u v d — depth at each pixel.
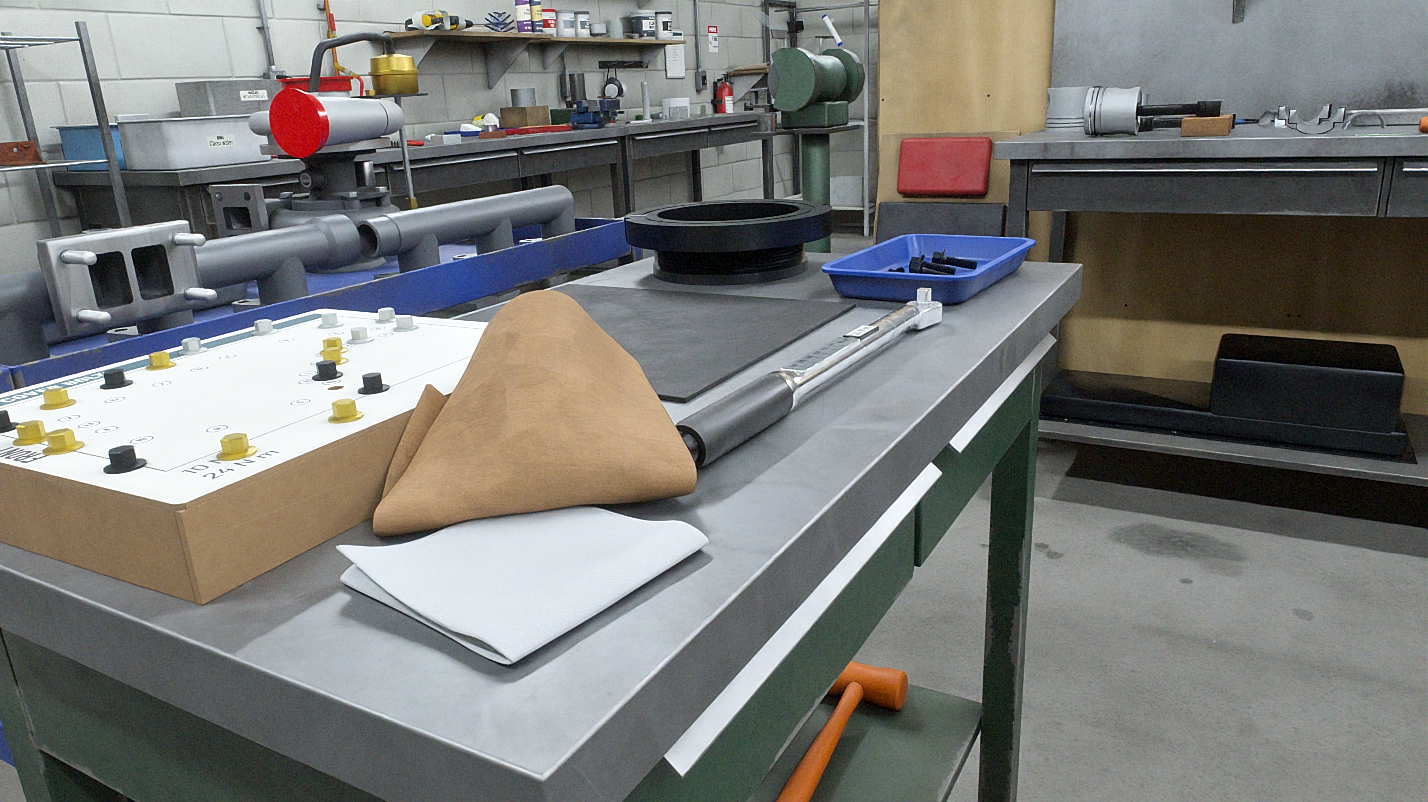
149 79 3.192
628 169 4.597
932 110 2.829
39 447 0.469
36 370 0.665
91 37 3.021
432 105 4.250
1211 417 2.285
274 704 0.359
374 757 0.335
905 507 0.609
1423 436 2.237
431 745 0.316
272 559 0.433
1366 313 2.436
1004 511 1.079
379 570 0.400
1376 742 1.544
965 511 2.437
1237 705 1.650
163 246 0.779
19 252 2.914
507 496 0.450
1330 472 2.102
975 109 2.768
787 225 0.978
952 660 1.817
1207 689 1.696
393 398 0.519
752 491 0.492
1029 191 2.208
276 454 0.443
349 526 0.471
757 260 1.008
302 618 0.391
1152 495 2.474
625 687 0.335
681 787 0.434
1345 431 2.154
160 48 3.207
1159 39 2.471
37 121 2.916
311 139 1.063
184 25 3.268
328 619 0.389
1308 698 1.658
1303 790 1.450
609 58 5.307
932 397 0.622
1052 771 1.516
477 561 0.423
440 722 0.321
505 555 0.427
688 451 0.481
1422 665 1.732
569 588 0.384
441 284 0.982
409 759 0.325
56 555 0.452
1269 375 2.198
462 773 0.312
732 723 0.473
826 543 0.473
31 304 0.739
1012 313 0.830
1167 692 1.693
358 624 0.384
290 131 1.071
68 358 0.682
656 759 0.351
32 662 0.539
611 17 5.282
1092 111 2.149
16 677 0.557
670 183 5.977
